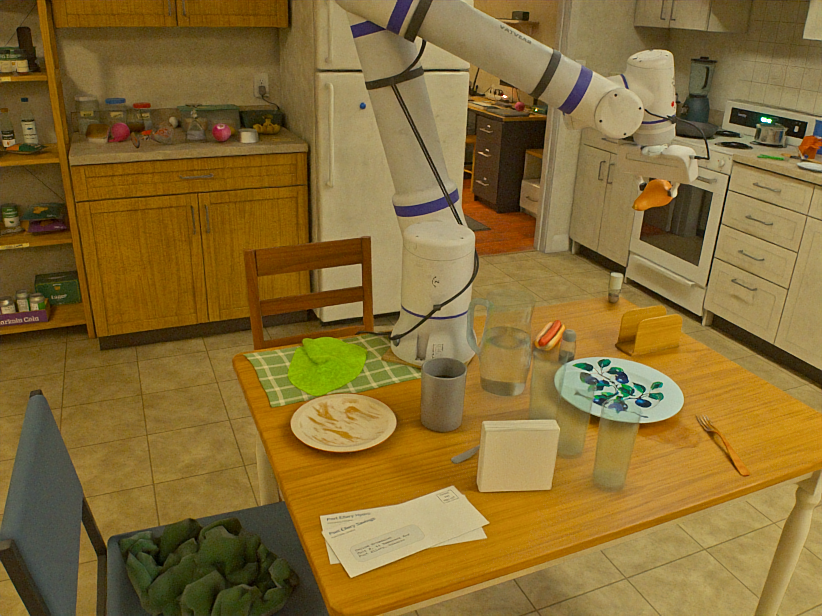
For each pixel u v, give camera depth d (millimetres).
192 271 3056
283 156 3017
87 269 2868
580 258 4485
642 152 1600
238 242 3092
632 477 1191
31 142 3020
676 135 3617
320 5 2712
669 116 1505
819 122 3248
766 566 1993
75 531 1159
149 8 2832
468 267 1475
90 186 2754
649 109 1498
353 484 1152
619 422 1351
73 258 3408
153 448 2441
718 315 3442
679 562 2006
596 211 4237
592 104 1354
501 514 1094
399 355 1543
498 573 991
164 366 2992
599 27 4079
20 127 3091
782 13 3518
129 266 2940
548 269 4274
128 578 1288
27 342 3149
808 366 3071
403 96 1487
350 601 922
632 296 3913
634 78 1478
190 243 3001
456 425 1305
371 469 1191
